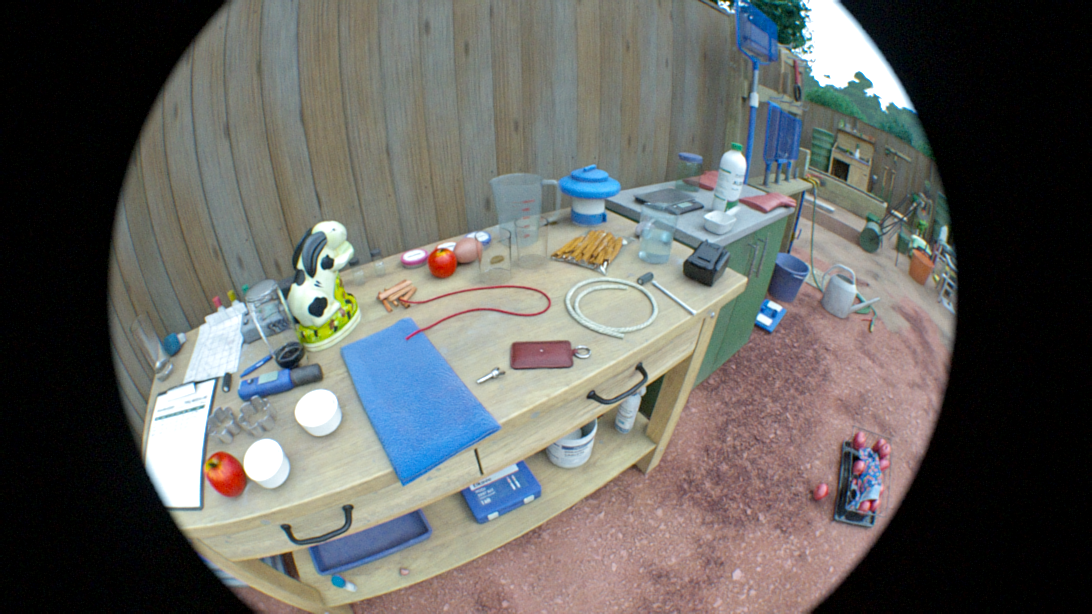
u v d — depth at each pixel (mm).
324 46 607
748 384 1561
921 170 3416
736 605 682
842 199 4285
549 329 631
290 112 647
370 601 757
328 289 572
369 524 490
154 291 559
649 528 1027
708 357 1366
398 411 465
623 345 590
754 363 1681
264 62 536
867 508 728
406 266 825
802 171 2204
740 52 1181
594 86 1087
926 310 1881
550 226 1015
